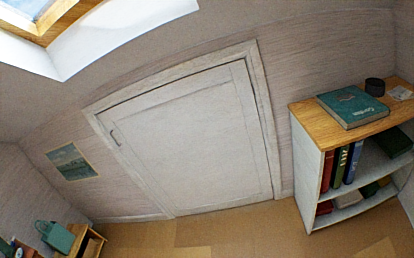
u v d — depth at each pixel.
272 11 0.582
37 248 0.940
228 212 1.345
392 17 0.498
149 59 0.736
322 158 0.578
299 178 0.962
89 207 1.506
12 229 0.779
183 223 1.393
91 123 0.930
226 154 1.056
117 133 0.985
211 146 1.026
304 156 0.777
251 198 1.286
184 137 0.996
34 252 0.594
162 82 0.800
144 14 0.524
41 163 1.195
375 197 0.848
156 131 0.979
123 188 1.274
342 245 0.797
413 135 0.598
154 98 0.860
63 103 0.839
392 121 0.471
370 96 0.586
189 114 0.915
